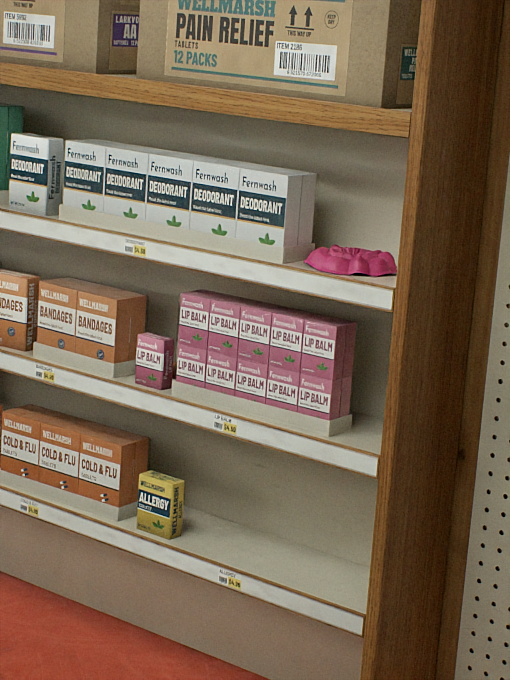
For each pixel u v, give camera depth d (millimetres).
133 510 2381
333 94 1997
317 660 2325
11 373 2658
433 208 1961
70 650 2443
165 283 2415
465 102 1974
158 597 2512
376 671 2071
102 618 2573
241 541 2309
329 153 2192
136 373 2290
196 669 2406
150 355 2267
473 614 2132
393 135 1935
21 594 2649
